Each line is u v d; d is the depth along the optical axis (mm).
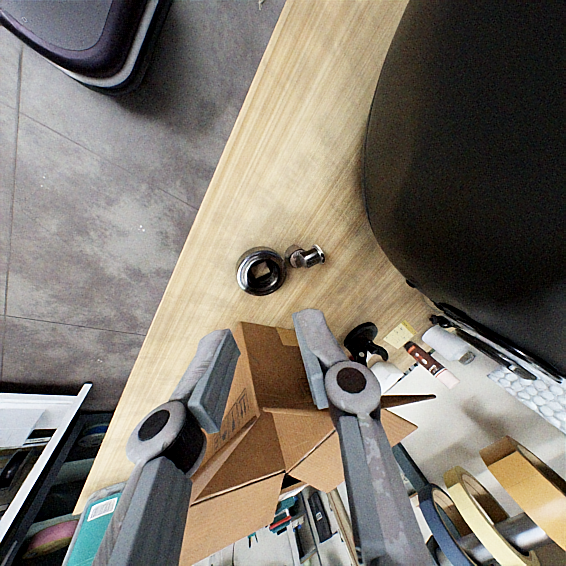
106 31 409
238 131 120
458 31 55
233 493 227
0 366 960
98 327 1028
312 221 174
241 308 202
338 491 2350
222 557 1349
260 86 112
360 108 137
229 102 722
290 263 174
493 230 65
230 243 158
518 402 332
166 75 633
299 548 2947
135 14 423
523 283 66
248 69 692
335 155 149
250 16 626
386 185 101
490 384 364
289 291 213
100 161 688
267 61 107
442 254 89
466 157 61
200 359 60
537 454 301
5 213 677
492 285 78
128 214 802
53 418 1086
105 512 287
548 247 55
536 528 220
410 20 75
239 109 743
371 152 110
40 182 665
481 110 54
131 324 1087
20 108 570
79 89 588
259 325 222
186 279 162
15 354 954
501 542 218
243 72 692
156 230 871
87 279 883
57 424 1121
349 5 106
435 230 84
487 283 79
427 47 65
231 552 1390
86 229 781
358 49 118
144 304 1048
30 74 545
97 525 275
